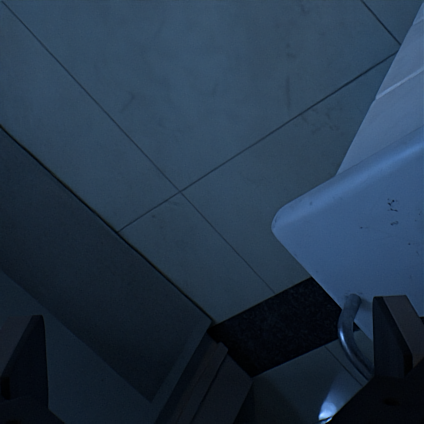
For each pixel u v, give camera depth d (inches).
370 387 6.07
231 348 87.94
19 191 82.38
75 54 78.55
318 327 83.01
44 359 8.46
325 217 26.56
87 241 83.59
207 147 78.19
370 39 68.56
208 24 72.74
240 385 87.62
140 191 82.95
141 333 81.65
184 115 77.51
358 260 26.85
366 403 5.85
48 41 78.91
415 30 34.35
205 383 84.60
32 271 78.90
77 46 78.10
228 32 72.45
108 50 77.18
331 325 82.38
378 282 26.96
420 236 25.74
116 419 76.02
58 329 77.42
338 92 71.51
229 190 79.45
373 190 25.59
